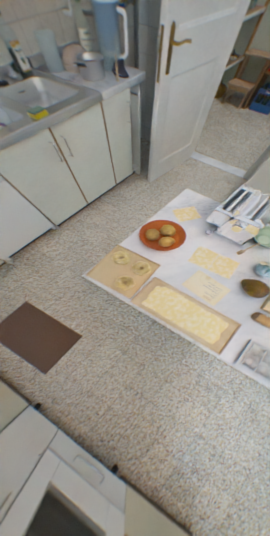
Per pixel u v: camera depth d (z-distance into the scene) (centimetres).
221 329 50.6
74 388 112.8
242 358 47.9
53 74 100.0
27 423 88.8
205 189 182.1
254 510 93.3
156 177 184.0
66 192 129.4
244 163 198.7
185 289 56.2
